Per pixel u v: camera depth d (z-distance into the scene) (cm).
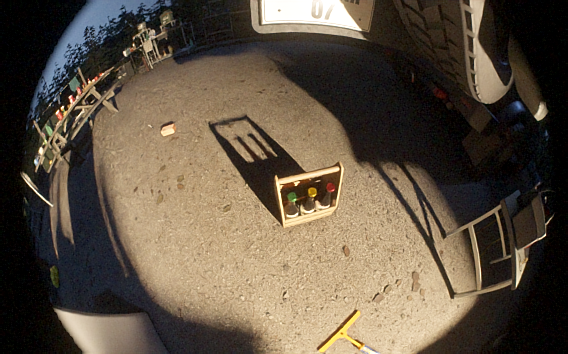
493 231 57.5
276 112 116.1
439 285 49.9
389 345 37.9
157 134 107.8
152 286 50.8
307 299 54.9
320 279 59.4
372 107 126.2
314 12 25.1
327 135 103.3
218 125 109.0
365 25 27.9
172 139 102.7
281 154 94.0
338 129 107.0
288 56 197.0
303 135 102.7
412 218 72.4
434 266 56.5
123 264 52.9
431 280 52.7
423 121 123.3
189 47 258.3
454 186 83.1
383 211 75.3
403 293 52.1
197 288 54.6
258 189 81.8
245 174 86.5
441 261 57.1
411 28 20.8
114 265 50.7
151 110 132.2
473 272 46.8
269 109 118.3
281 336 45.7
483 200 74.8
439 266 55.8
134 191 78.3
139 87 192.2
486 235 57.9
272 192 81.0
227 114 116.0
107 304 33.8
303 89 136.8
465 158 86.6
